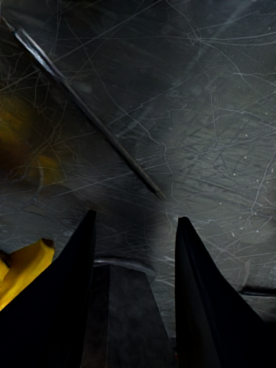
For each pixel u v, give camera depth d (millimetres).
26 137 161
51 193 201
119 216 217
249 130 145
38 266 200
